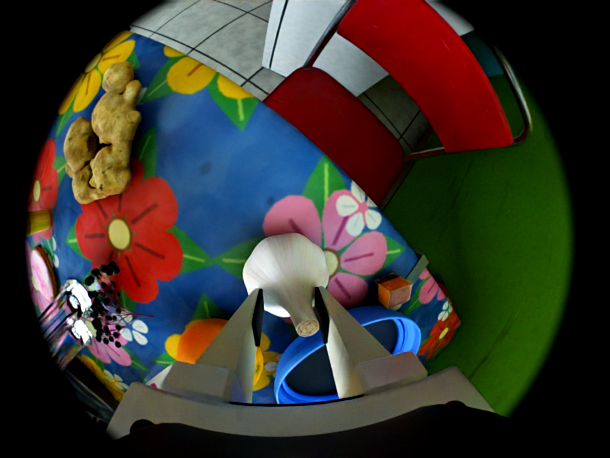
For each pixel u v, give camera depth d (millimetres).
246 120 117
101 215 101
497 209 394
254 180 130
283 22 354
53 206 76
